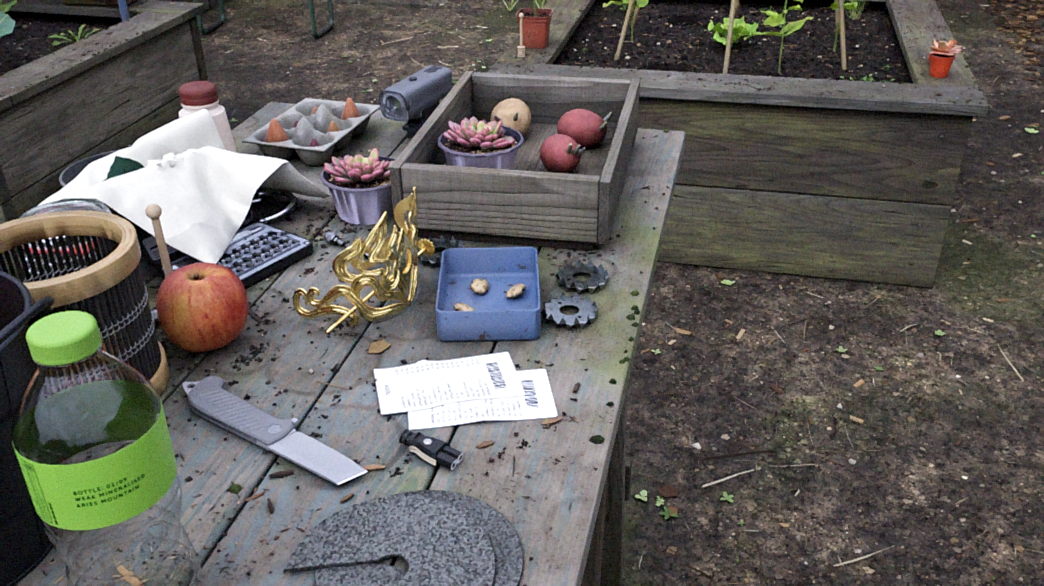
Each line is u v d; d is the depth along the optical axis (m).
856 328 2.233
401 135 1.192
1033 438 1.881
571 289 0.860
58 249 0.737
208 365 0.765
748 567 1.607
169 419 0.706
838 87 2.243
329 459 0.655
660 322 2.268
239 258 0.896
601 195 0.881
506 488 0.636
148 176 0.890
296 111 1.185
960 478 1.786
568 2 2.977
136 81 2.843
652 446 1.878
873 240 2.357
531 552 0.587
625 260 0.905
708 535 1.671
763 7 3.115
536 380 0.739
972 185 2.907
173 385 0.741
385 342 0.786
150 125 2.931
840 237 2.373
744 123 2.286
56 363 0.425
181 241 0.868
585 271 0.874
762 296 2.366
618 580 1.530
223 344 0.773
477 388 0.728
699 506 1.732
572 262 0.903
